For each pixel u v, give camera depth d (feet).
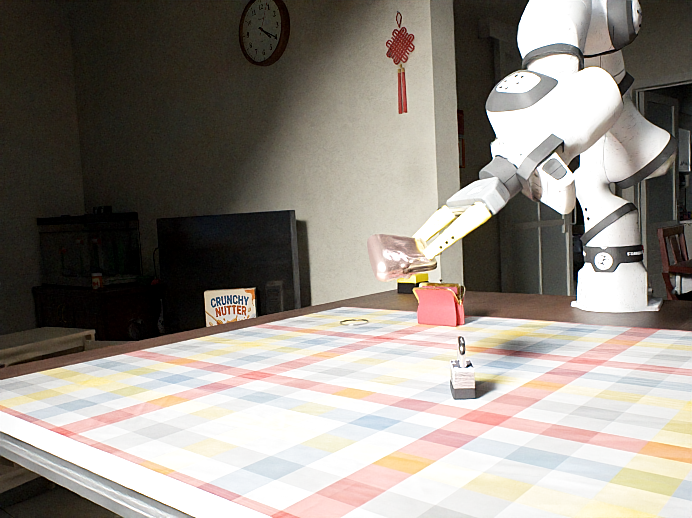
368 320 4.617
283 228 8.389
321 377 3.096
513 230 13.388
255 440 2.256
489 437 2.168
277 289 8.573
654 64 17.705
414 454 2.050
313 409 2.586
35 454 2.776
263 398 2.782
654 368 2.950
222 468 2.014
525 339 3.741
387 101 7.872
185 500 1.937
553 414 2.373
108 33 12.090
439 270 7.581
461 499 1.714
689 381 2.712
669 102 19.781
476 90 12.528
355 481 1.865
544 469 1.882
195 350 3.911
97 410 2.727
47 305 12.123
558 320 4.319
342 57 8.292
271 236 8.560
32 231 12.554
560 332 3.894
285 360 3.508
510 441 2.121
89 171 13.053
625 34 3.718
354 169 8.323
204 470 2.006
